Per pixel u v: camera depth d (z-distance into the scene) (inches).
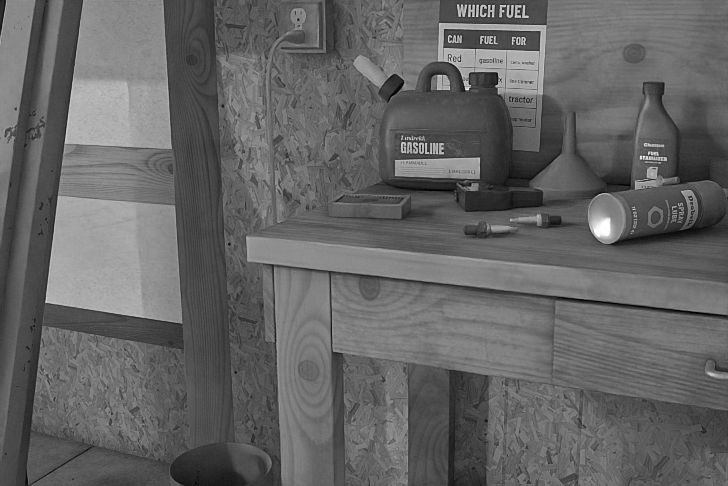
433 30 64.97
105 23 85.86
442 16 64.43
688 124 59.07
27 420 66.71
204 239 79.69
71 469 93.85
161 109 85.33
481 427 71.88
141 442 96.14
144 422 95.29
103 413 97.56
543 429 69.66
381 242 46.39
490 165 58.11
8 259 58.92
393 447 75.79
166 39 76.68
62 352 98.12
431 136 58.54
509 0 62.17
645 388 41.02
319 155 72.53
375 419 75.91
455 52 64.63
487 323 44.42
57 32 59.04
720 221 50.33
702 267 40.93
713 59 57.52
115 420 97.03
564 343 42.18
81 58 88.01
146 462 95.34
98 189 90.59
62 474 92.79
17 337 58.12
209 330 81.74
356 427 76.90
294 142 73.22
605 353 41.45
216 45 74.27
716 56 57.41
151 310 91.43
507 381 70.03
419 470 71.50
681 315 39.61
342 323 47.93
